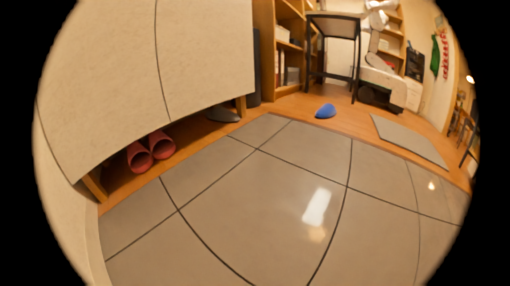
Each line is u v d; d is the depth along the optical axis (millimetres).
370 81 824
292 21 915
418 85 711
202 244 174
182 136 516
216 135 513
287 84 996
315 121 602
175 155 403
